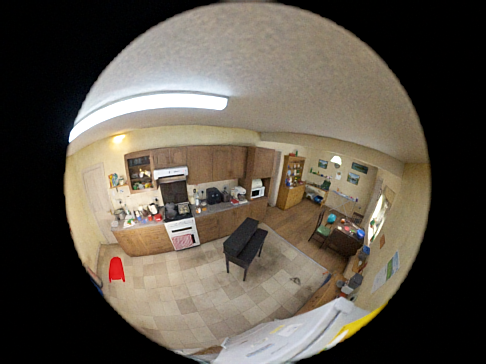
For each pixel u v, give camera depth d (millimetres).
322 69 191
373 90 117
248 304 1162
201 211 2135
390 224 594
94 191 791
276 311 1005
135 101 297
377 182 2138
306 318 212
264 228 3142
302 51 140
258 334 320
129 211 1508
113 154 1057
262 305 1142
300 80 319
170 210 1893
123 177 1338
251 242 1694
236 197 2736
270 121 1368
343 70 138
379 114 219
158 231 1606
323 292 843
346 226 2026
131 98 266
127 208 1445
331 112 551
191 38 88
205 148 1957
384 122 238
